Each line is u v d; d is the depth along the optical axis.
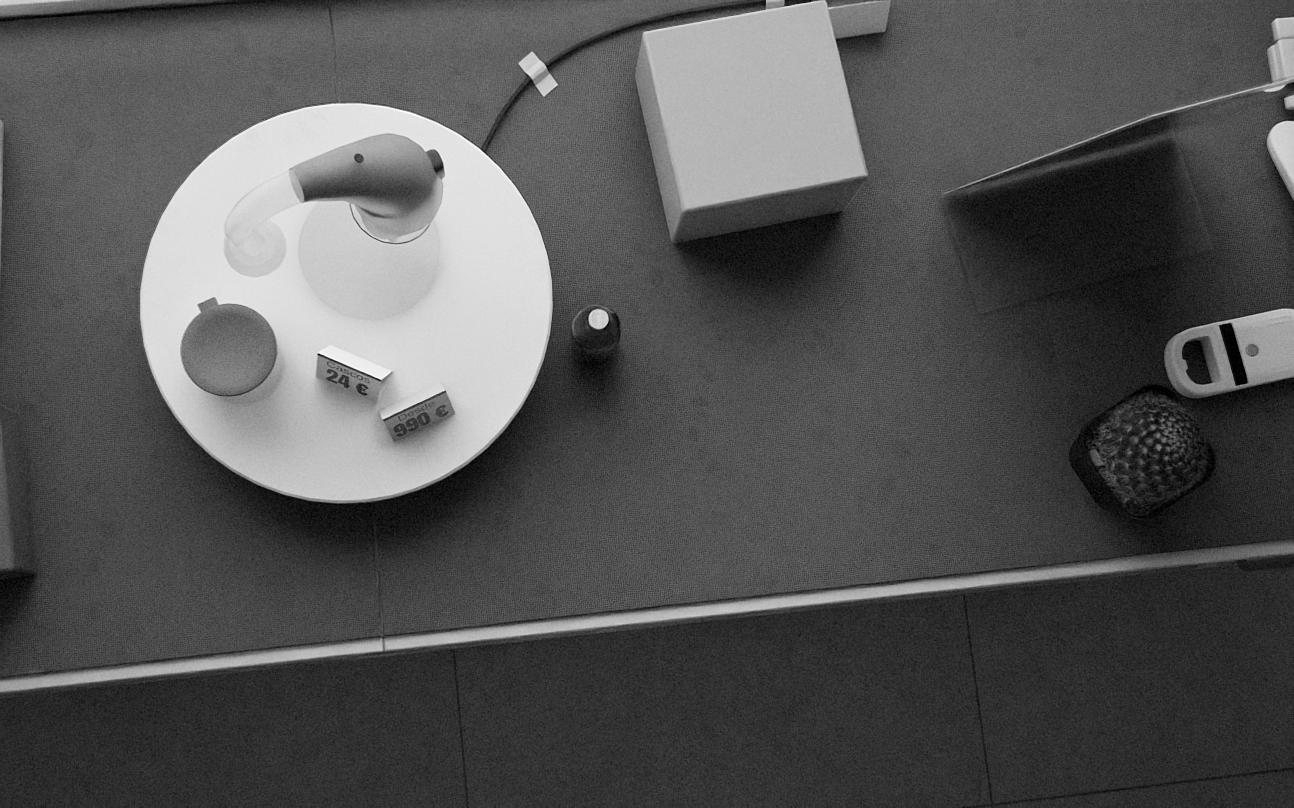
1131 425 1.277
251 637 1.309
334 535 1.326
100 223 1.351
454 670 1.905
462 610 1.324
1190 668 1.968
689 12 1.412
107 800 1.855
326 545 1.324
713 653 1.930
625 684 1.917
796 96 1.306
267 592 1.315
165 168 1.362
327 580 1.320
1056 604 1.969
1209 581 1.987
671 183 1.313
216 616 1.309
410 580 1.325
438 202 1.182
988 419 1.380
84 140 1.361
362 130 1.324
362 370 1.261
